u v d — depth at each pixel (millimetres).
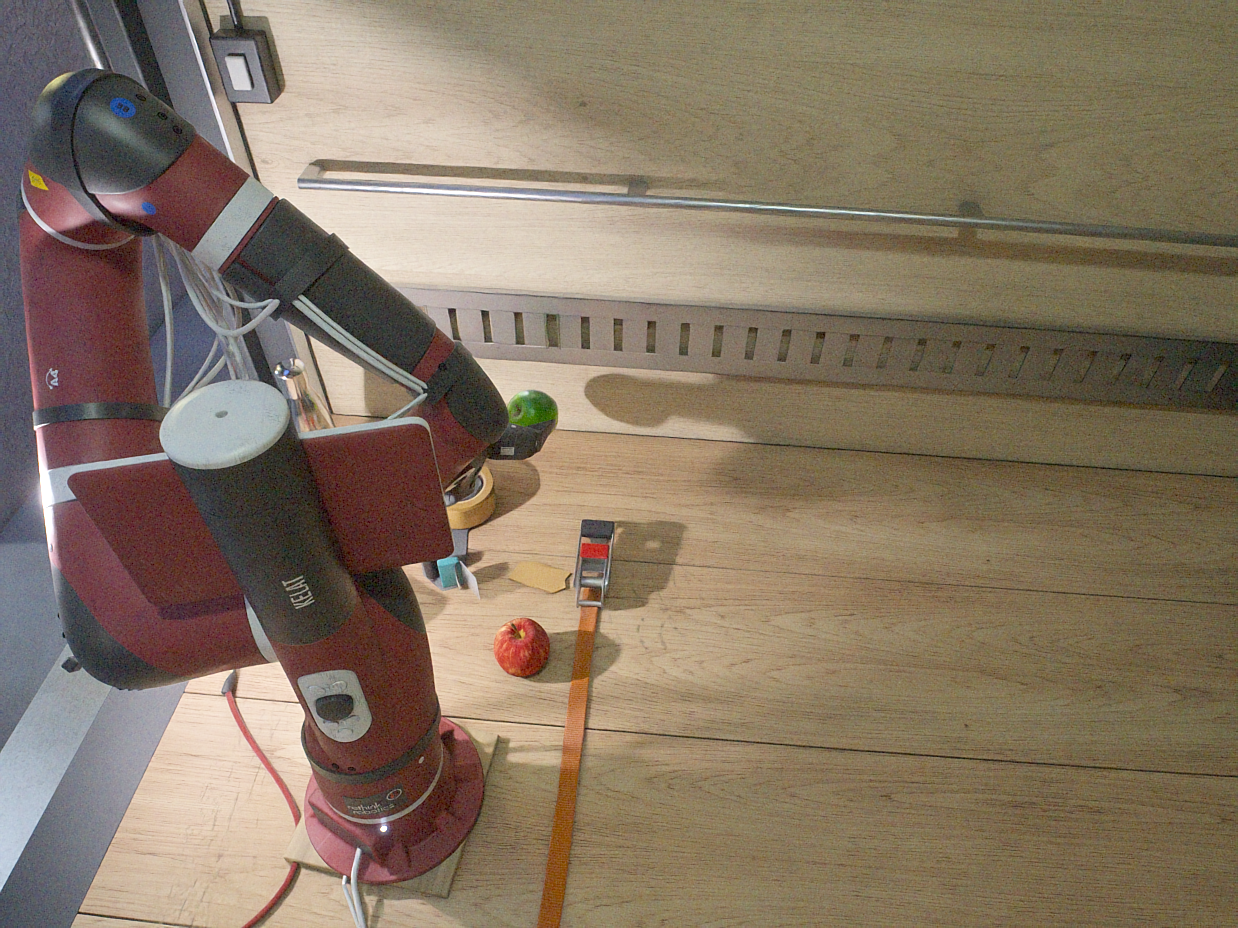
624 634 1158
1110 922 908
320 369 1385
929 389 1314
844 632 1167
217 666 754
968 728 1069
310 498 596
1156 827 982
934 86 981
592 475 1368
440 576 1184
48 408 736
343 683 719
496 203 1139
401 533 685
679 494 1343
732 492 1348
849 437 1403
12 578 2213
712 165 1076
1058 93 974
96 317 769
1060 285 1161
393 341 788
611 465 1385
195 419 537
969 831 977
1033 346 1223
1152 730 1070
